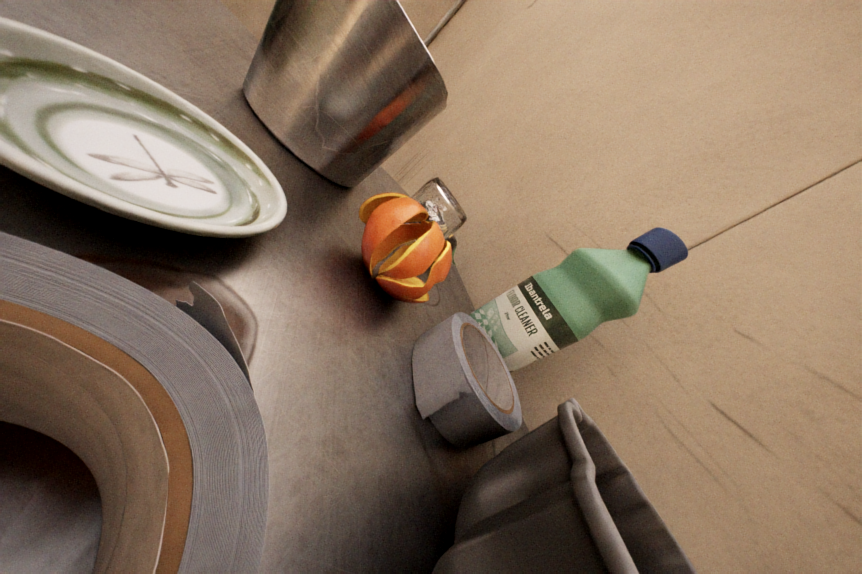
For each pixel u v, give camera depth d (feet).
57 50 0.279
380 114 0.642
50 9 0.364
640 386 0.903
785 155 0.920
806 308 0.746
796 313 0.753
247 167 0.447
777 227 0.855
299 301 0.434
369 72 0.580
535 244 1.439
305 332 0.408
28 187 0.242
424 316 0.825
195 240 0.346
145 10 0.540
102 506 0.179
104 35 0.416
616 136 1.403
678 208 1.064
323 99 0.618
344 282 0.572
